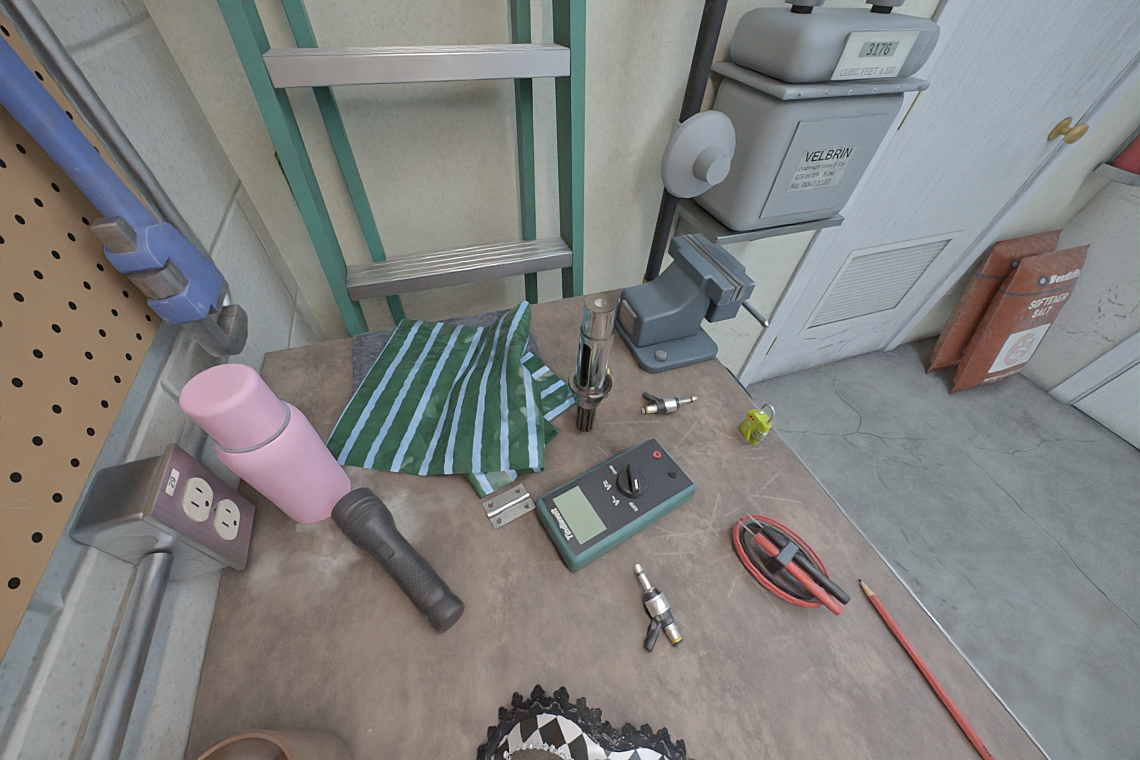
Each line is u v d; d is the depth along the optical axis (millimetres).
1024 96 1085
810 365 1837
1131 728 1032
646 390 572
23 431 233
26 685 225
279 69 472
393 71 506
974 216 1411
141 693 290
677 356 599
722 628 378
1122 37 1048
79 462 261
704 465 494
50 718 232
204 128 582
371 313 920
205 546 312
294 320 753
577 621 377
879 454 1562
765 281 1296
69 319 278
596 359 410
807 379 1817
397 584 393
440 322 648
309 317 841
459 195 795
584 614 382
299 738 263
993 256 1562
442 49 526
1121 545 1353
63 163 275
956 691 352
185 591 351
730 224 826
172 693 314
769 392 1757
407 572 371
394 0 572
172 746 304
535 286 919
